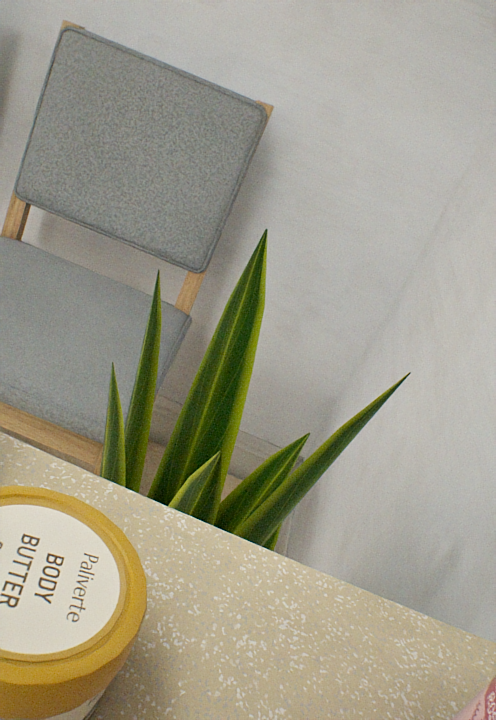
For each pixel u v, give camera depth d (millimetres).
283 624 317
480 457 723
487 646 353
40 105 1296
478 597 596
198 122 1270
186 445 688
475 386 825
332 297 1553
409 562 785
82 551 235
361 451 1224
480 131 1338
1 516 233
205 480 530
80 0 1356
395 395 1165
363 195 1437
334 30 1302
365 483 1109
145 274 1609
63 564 227
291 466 734
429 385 1005
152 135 1286
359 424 525
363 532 1005
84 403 1062
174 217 1340
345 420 1471
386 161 1397
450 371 940
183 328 1379
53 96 1281
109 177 1327
